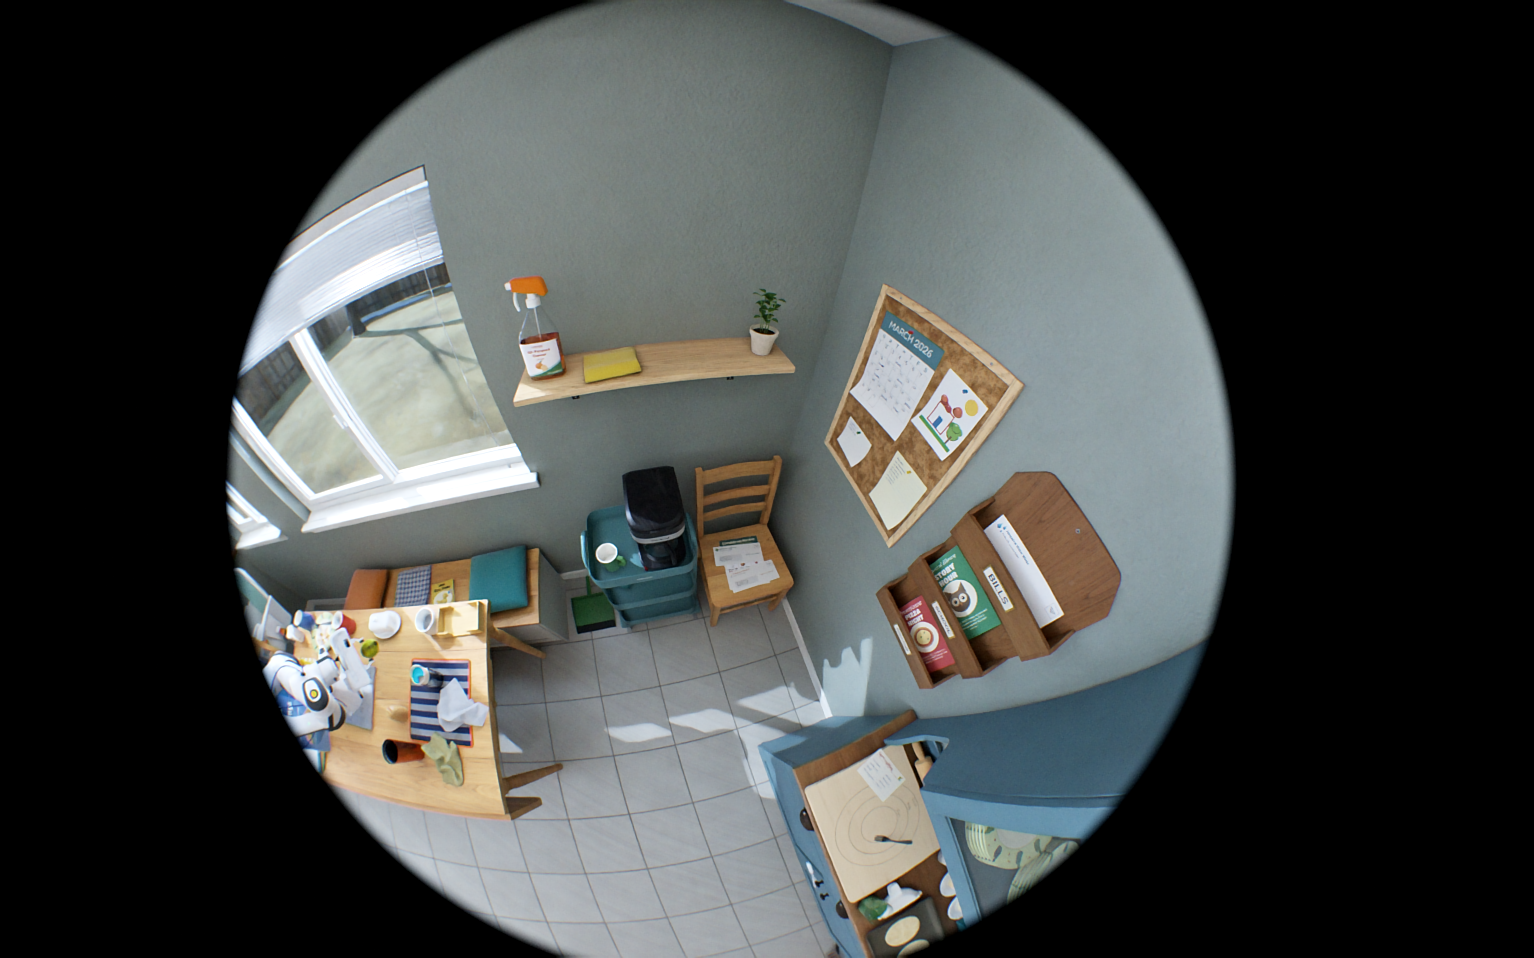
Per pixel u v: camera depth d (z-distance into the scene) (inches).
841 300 34.83
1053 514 15.51
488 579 47.27
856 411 36.90
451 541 48.09
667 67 11.93
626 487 40.48
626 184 20.18
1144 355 7.59
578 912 21.57
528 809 24.51
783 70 13.35
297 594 37.88
